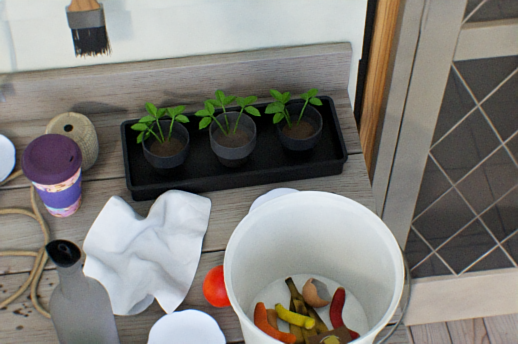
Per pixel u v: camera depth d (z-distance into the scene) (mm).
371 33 1539
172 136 1463
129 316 1330
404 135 1682
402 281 1180
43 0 1367
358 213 1245
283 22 1474
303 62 1504
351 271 1325
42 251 1374
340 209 1254
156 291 1295
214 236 1407
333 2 1458
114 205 1368
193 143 1502
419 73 1554
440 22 1465
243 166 1477
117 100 1517
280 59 1491
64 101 1502
